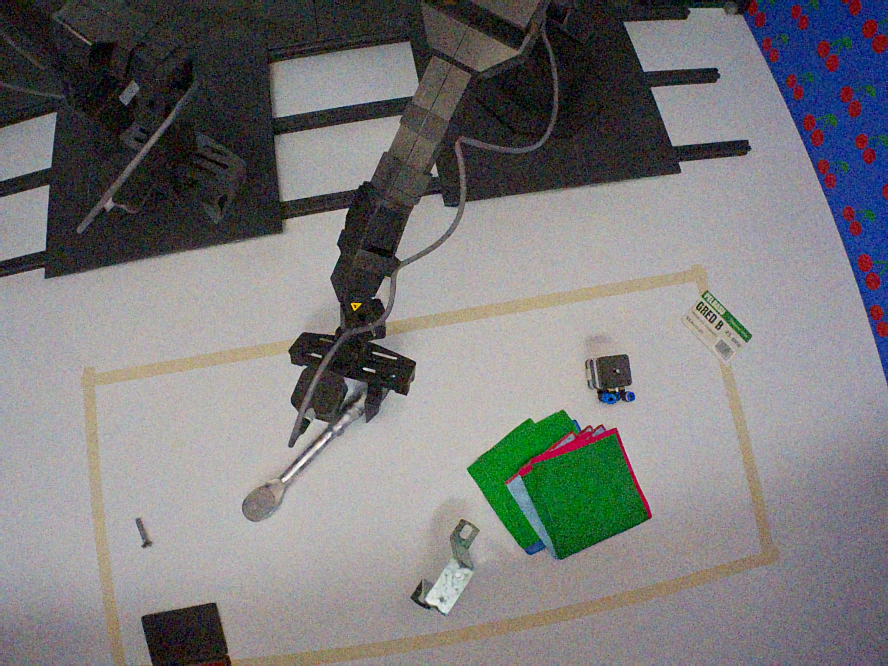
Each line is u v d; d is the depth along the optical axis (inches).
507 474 25.00
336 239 28.22
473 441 25.84
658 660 23.34
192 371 26.35
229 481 25.09
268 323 27.04
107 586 23.59
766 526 24.95
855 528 24.90
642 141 28.98
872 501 25.26
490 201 28.95
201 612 23.39
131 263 27.69
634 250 28.45
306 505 24.92
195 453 25.36
